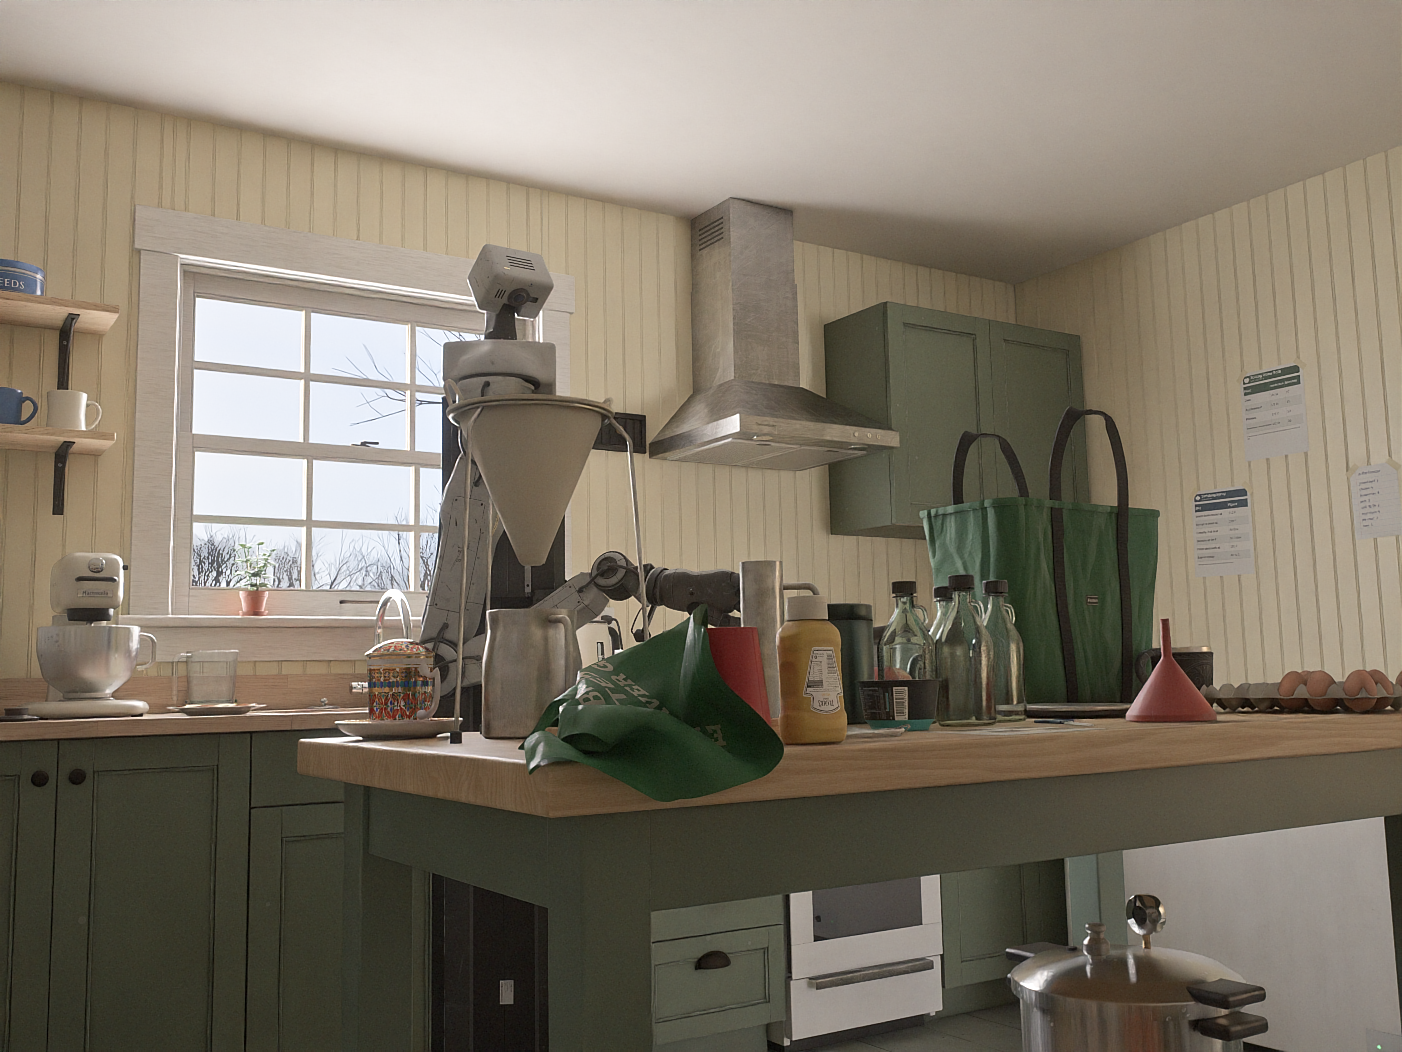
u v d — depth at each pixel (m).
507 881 1.275
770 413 3.703
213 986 2.606
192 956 2.599
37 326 3.123
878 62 3.161
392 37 2.988
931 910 3.605
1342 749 1.668
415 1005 2.826
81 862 2.505
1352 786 1.755
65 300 2.975
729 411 3.695
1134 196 4.089
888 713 1.529
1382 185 3.772
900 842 1.328
